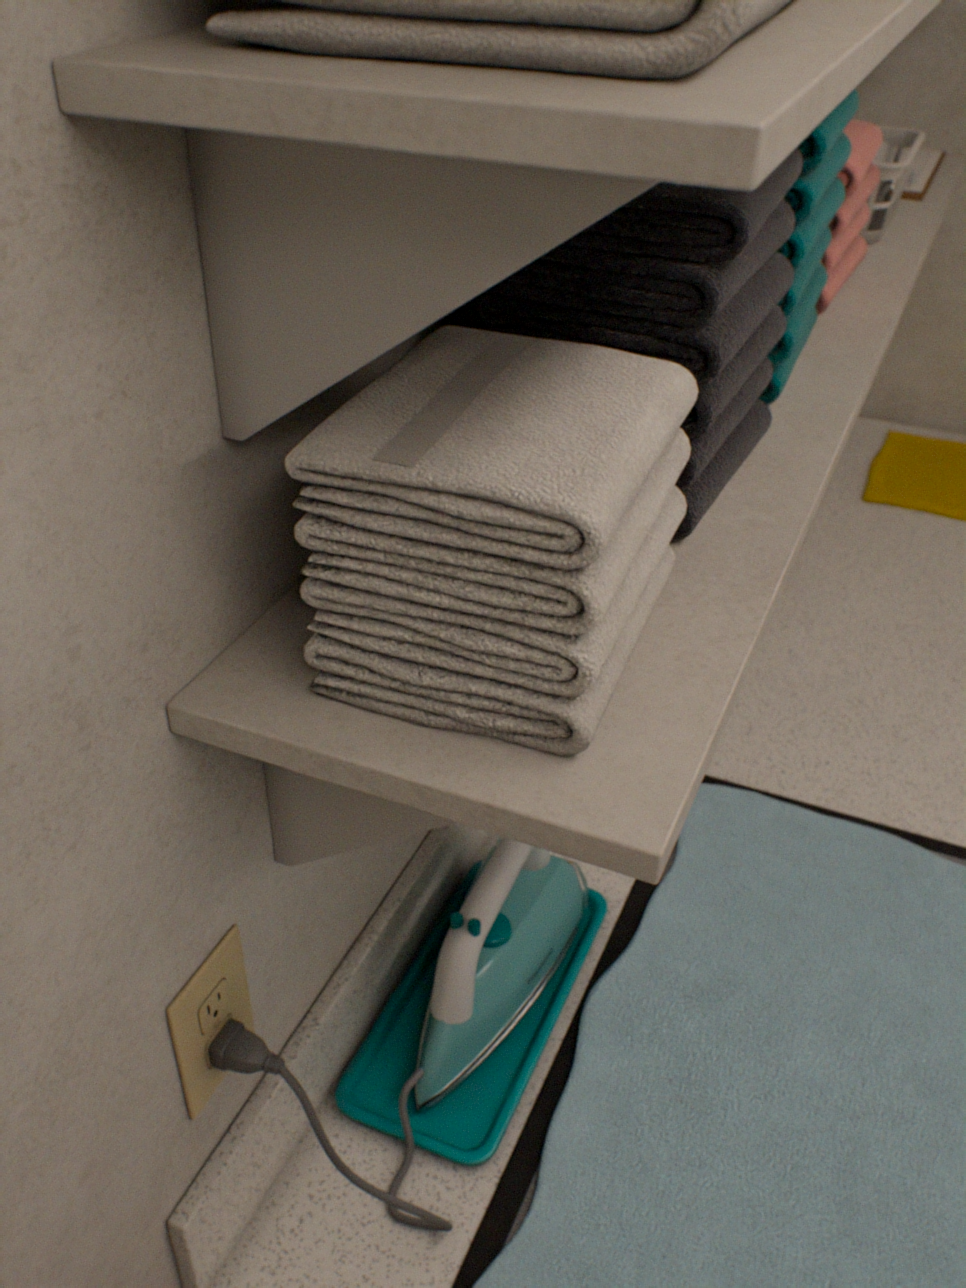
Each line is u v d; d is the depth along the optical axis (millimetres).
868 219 1431
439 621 637
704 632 752
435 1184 973
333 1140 1004
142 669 658
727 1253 918
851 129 1254
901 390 2212
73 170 520
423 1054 1026
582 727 628
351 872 1013
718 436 839
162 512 640
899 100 1965
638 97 431
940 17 1881
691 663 724
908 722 1483
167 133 571
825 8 651
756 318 822
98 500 589
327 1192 966
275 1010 935
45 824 612
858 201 1223
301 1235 936
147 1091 777
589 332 786
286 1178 976
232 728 672
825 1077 1048
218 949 813
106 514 597
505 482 577
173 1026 779
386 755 649
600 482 581
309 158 561
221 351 643
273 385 640
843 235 1237
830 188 1067
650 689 702
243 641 738
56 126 504
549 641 609
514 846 1087
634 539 635
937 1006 1113
